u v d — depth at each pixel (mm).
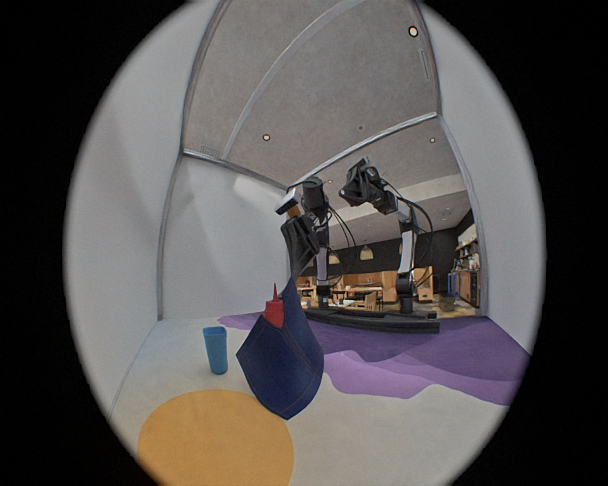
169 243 592
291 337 276
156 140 235
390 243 6751
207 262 765
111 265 112
